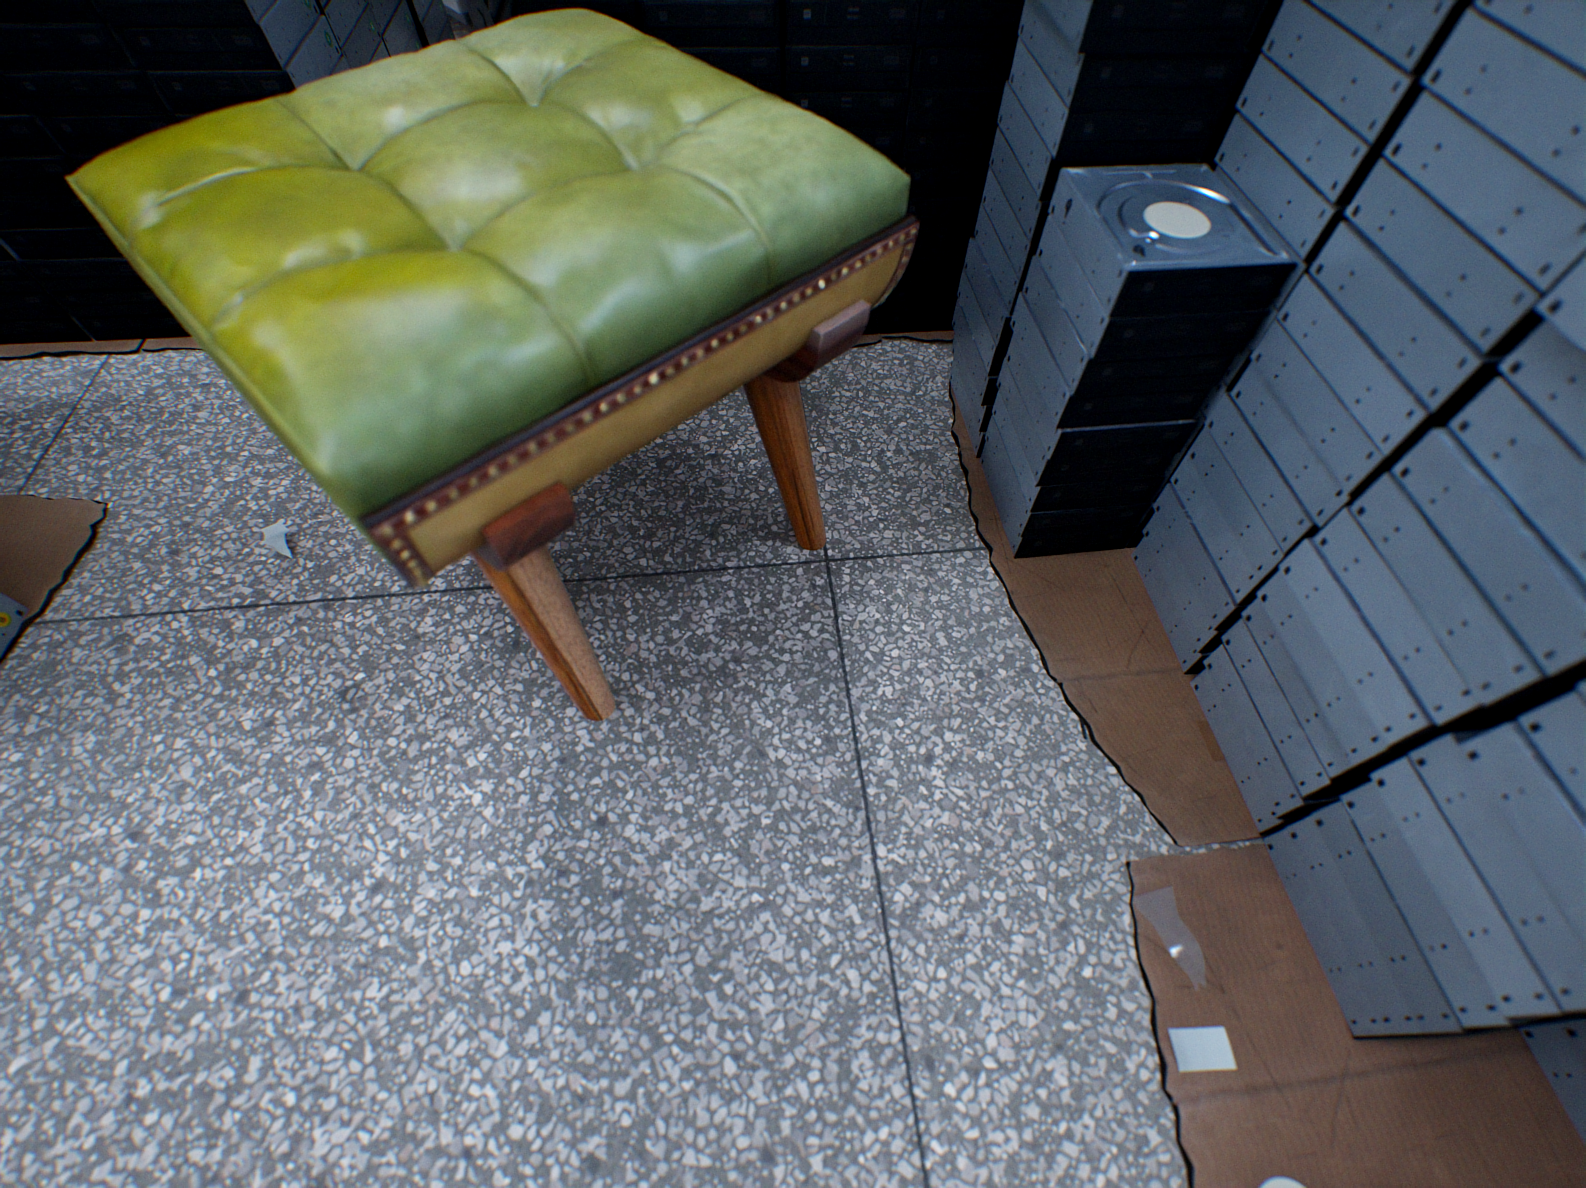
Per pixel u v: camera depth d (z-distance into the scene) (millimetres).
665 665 781
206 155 490
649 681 769
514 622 804
